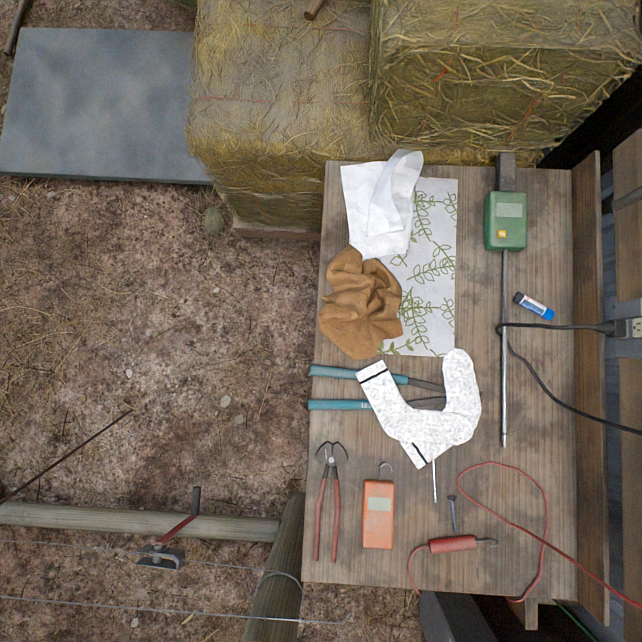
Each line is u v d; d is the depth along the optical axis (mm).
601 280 944
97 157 1947
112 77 1995
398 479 995
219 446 1850
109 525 1542
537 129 1015
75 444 1862
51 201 2003
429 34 747
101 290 1946
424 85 859
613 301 1255
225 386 1881
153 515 1560
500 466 995
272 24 1157
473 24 754
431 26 749
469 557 972
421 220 1071
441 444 996
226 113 1123
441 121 994
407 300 1046
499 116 963
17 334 1928
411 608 1755
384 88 868
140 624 1767
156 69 1996
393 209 1015
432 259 1058
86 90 1990
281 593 1038
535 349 1027
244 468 1836
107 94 1985
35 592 1790
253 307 1923
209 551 1797
